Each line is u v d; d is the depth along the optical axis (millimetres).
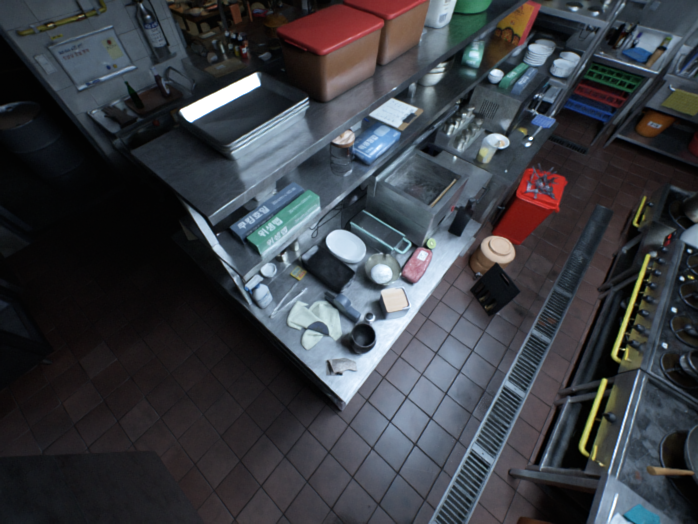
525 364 2202
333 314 1478
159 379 2133
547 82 2254
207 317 2390
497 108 2188
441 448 1914
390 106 1589
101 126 2619
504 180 2068
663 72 3237
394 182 1719
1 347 1818
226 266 1215
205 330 2332
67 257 2694
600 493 1137
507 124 2215
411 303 1545
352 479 1825
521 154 2198
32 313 2401
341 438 1942
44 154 2790
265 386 2112
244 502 1763
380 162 1361
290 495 1782
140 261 2676
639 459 1276
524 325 2365
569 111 3993
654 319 1597
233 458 1881
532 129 2366
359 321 1491
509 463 1873
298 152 894
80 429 1963
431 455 1894
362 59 1037
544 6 2067
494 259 2361
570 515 1738
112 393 2083
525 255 2728
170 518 1413
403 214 1619
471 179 2051
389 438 1943
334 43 904
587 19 1972
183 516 1505
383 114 1549
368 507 1753
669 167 3392
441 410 2034
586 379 1987
